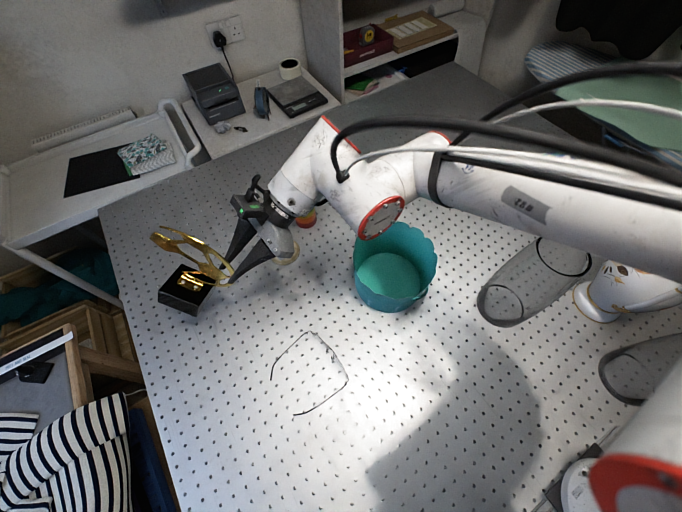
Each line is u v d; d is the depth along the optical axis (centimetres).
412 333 67.5
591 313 67.1
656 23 82.5
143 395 136.4
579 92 98.7
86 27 100.6
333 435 57.8
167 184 92.3
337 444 57.1
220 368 64.5
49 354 72.6
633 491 11.7
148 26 109.1
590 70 17.9
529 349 65.2
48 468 58.5
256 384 62.8
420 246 69.7
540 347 65.7
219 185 91.6
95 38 103.8
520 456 55.4
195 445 57.4
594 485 13.7
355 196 38.3
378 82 151.2
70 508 56.6
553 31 130.6
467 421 58.5
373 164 40.7
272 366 62.3
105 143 118.0
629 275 54.7
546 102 147.5
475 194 32.7
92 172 109.4
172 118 137.2
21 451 59.9
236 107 122.9
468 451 56.0
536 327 67.6
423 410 59.7
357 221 38.4
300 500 52.9
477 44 154.2
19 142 113.5
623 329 66.9
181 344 67.3
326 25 119.2
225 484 54.2
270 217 47.0
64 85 108.5
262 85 137.5
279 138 102.0
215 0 113.9
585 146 13.0
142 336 68.4
